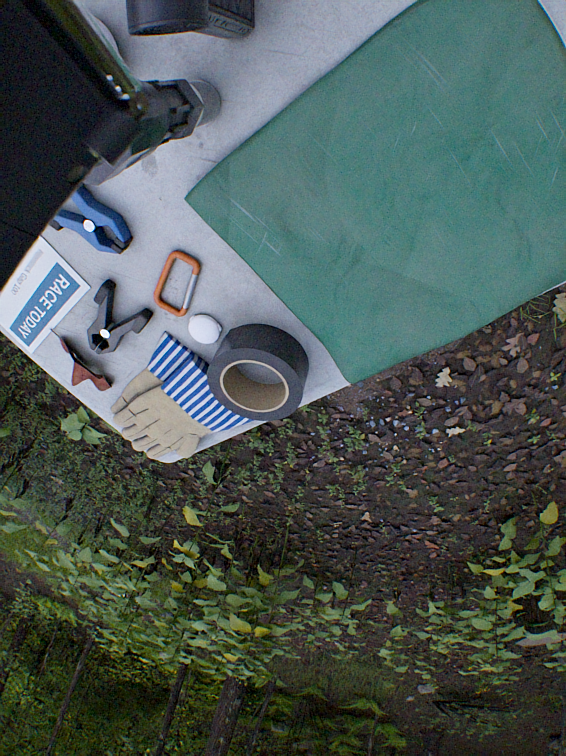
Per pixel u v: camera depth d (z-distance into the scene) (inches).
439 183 12.05
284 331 17.94
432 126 10.82
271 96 11.37
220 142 12.78
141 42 10.51
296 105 11.22
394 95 10.40
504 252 12.53
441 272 13.90
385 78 10.08
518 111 9.67
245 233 14.56
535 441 57.15
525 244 12.04
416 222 13.21
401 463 66.79
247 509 90.71
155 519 107.40
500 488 67.56
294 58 10.36
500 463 62.71
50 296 19.28
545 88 8.75
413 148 11.47
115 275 17.69
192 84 10.31
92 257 17.22
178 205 14.77
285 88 11.10
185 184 14.11
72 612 311.59
